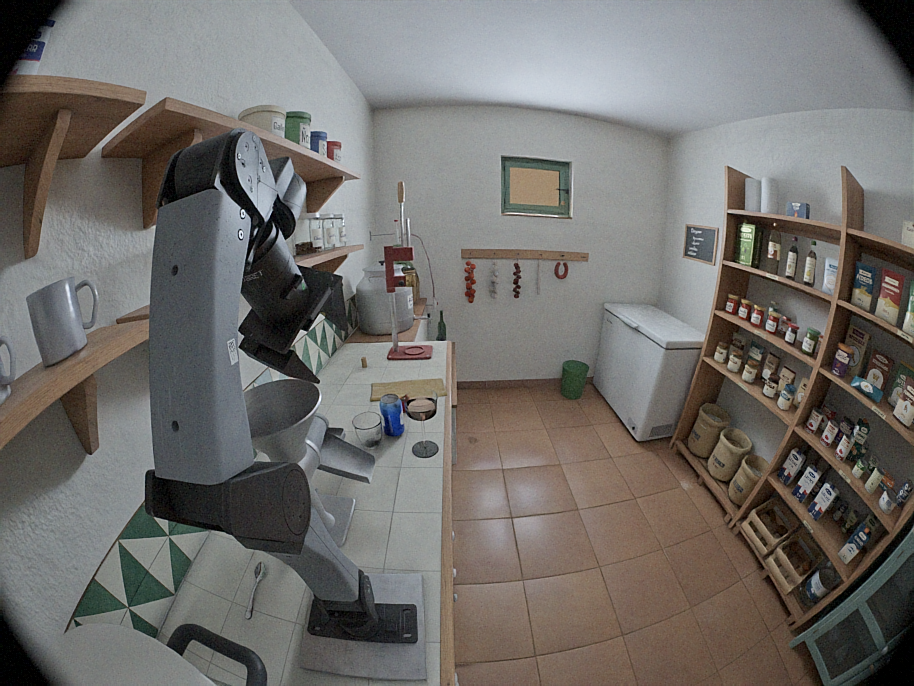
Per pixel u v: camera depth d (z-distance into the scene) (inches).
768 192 36.51
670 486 62.11
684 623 29.56
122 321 11.90
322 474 28.26
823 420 29.16
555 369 110.83
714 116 46.69
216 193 4.94
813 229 28.10
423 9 28.15
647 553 46.50
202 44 11.08
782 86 19.05
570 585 43.48
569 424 90.92
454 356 93.85
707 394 67.90
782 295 44.20
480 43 39.79
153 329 4.74
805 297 37.03
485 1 26.17
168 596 10.89
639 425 77.42
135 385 13.81
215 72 14.86
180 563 13.86
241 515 4.85
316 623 13.30
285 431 14.78
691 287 80.41
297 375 12.27
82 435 7.58
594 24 28.10
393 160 81.17
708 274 71.50
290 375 11.74
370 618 12.52
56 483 5.04
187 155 4.62
